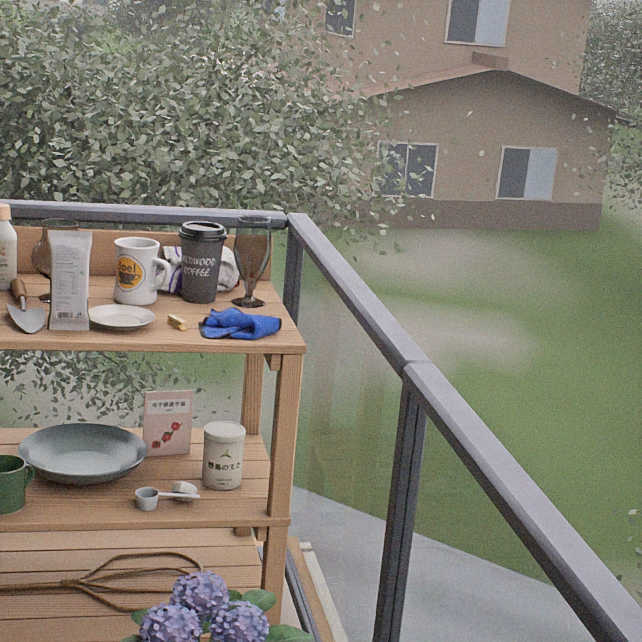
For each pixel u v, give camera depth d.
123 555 2.480
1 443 2.387
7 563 2.417
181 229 2.237
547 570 1.098
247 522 2.164
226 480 2.262
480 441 1.339
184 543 2.568
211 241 2.211
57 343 1.972
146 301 2.212
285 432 2.124
